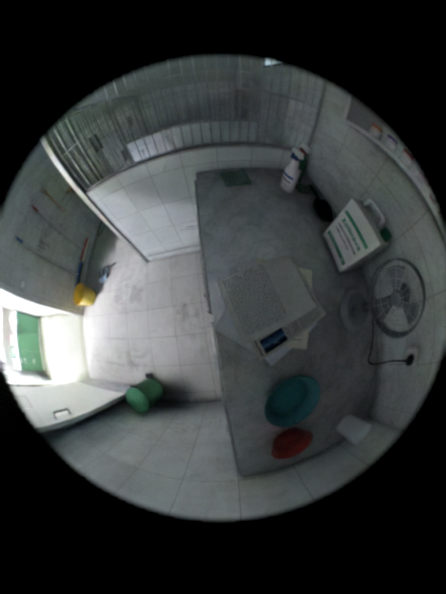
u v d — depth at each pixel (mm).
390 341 280
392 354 249
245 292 454
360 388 315
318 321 419
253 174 632
